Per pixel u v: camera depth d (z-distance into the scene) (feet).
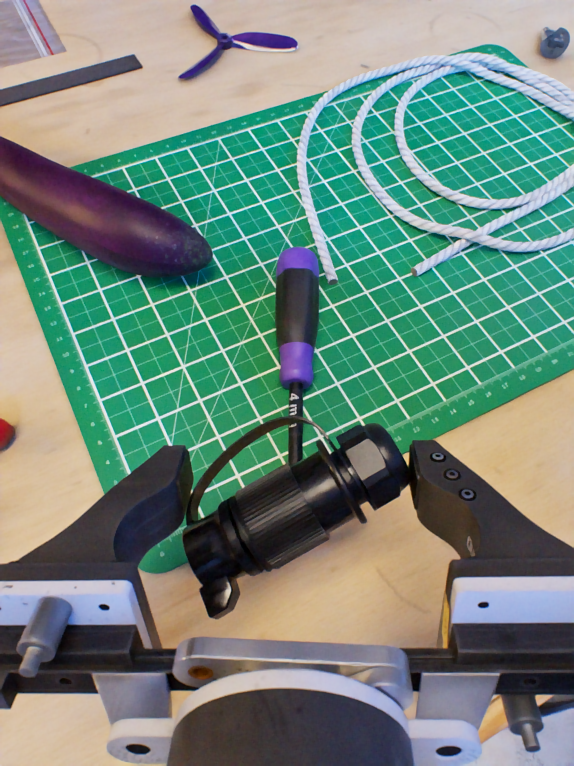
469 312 1.213
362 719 0.390
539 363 1.156
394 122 1.513
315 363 1.138
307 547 0.671
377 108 1.539
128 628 0.503
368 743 0.379
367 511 1.002
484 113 1.544
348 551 0.966
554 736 1.945
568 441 1.081
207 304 1.200
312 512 0.658
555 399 1.125
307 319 1.096
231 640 0.439
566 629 0.482
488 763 1.901
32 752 0.813
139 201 1.135
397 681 0.419
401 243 1.303
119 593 0.483
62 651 0.488
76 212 1.133
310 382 1.072
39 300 1.190
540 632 0.481
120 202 1.120
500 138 1.496
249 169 1.405
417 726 0.434
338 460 0.681
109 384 1.099
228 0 1.788
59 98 1.525
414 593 0.937
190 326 1.171
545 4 1.841
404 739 0.412
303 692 0.391
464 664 0.480
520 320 1.208
